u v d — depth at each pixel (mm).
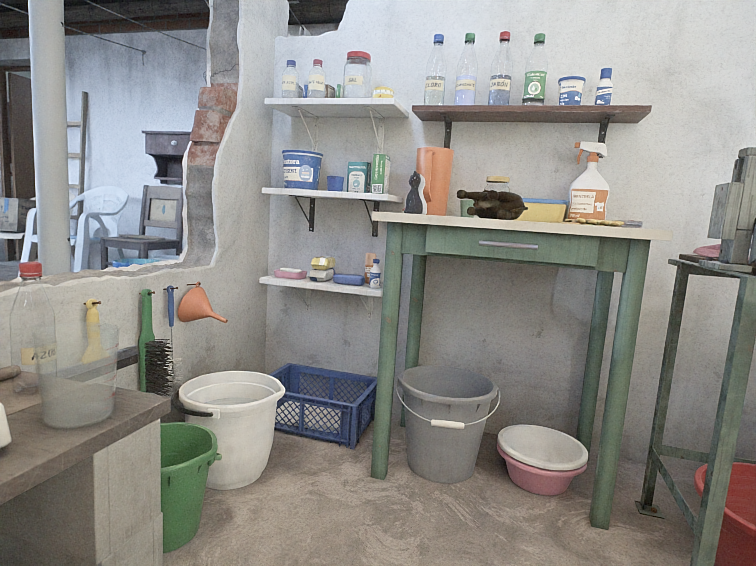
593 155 1476
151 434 837
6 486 597
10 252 5168
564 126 1549
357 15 1693
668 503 1364
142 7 3865
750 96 1400
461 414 1329
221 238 1595
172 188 3972
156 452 854
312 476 1382
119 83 4257
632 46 1468
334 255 1828
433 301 1741
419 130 1681
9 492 601
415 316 1682
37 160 1251
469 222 1194
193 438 1178
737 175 1032
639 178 1506
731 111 1417
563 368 1641
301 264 1872
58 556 781
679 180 1476
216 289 1597
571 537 1186
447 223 1210
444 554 1097
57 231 1287
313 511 1222
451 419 1331
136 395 878
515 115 1487
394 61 1676
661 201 1497
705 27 1410
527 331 1660
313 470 1414
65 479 748
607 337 1589
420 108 1514
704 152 1449
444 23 1614
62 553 778
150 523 860
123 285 1213
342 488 1332
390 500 1291
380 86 1701
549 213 1469
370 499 1289
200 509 1095
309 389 1929
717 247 1253
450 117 1579
